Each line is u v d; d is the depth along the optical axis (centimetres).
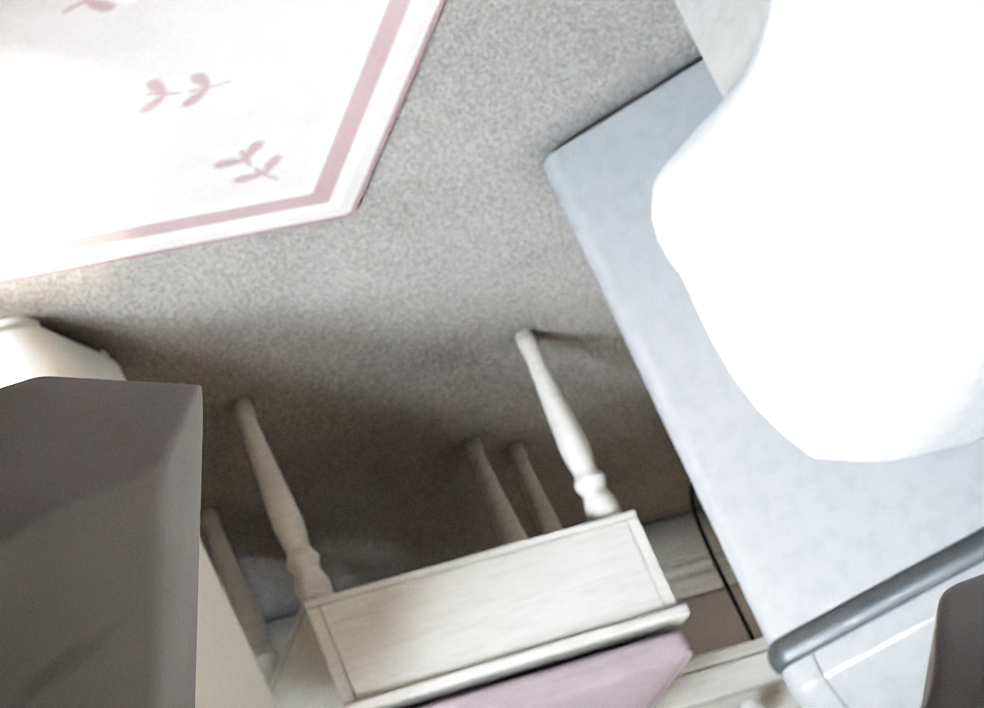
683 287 263.7
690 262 224.9
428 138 263.8
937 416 212.2
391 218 276.1
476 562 295.9
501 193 280.9
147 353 281.8
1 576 14.3
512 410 336.3
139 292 268.9
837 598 249.6
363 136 257.2
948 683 13.7
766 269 214.2
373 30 240.5
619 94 271.4
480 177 275.7
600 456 363.8
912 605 246.2
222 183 254.6
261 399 303.5
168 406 17.5
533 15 250.4
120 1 220.7
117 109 235.5
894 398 209.7
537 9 249.7
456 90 257.4
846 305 206.3
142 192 250.2
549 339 320.7
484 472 337.1
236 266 272.1
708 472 258.1
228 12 228.6
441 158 268.6
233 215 261.1
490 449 345.4
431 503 354.4
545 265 301.4
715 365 260.3
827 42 197.4
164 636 16.7
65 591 15.1
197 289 273.2
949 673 13.8
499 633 292.1
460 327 307.4
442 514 359.8
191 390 18.0
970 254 194.3
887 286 201.5
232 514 330.7
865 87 194.7
